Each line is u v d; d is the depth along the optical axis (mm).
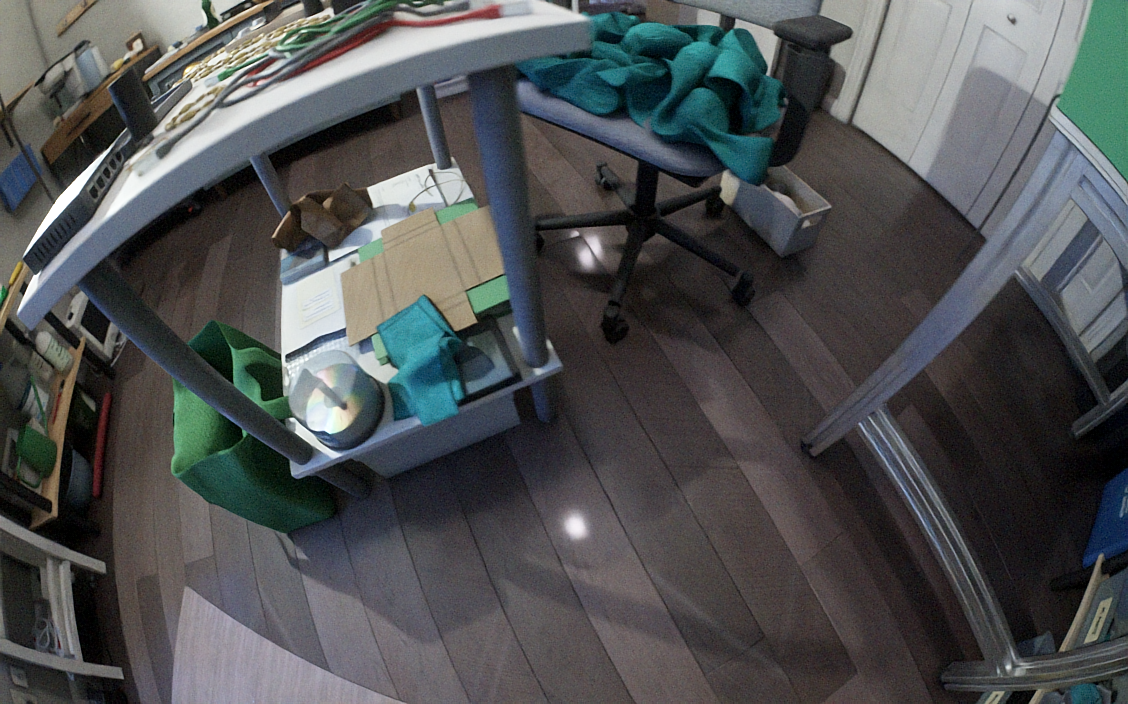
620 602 629
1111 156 103
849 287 1005
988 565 551
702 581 641
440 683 542
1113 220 131
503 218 393
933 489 484
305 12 420
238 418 404
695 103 512
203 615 540
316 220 744
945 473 698
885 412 565
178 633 497
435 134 860
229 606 568
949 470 700
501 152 330
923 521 484
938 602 540
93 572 504
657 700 525
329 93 193
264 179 717
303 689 496
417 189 893
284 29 399
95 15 477
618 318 892
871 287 1007
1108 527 392
